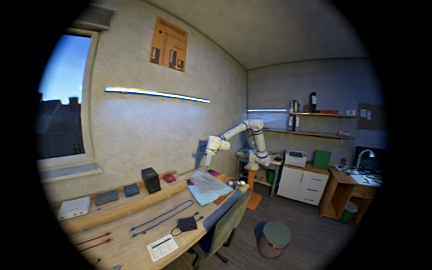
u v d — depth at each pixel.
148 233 0.422
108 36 0.459
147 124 0.841
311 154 1.544
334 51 0.896
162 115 0.942
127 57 0.619
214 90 1.474
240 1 0.640
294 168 1.429
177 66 0.987
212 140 0.924
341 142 1.150
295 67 1.571
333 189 0.884
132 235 0.374
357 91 0.869
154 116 0.883
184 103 1.118
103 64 0.498
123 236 0.354
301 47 1.122
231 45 1.423
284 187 1.551
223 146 0.977
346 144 1.087
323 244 0.574
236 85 1.956
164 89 0.923
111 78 0.567
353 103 0.951
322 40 0.817
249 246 0.846
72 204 0.312
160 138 0.947
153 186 0.687
